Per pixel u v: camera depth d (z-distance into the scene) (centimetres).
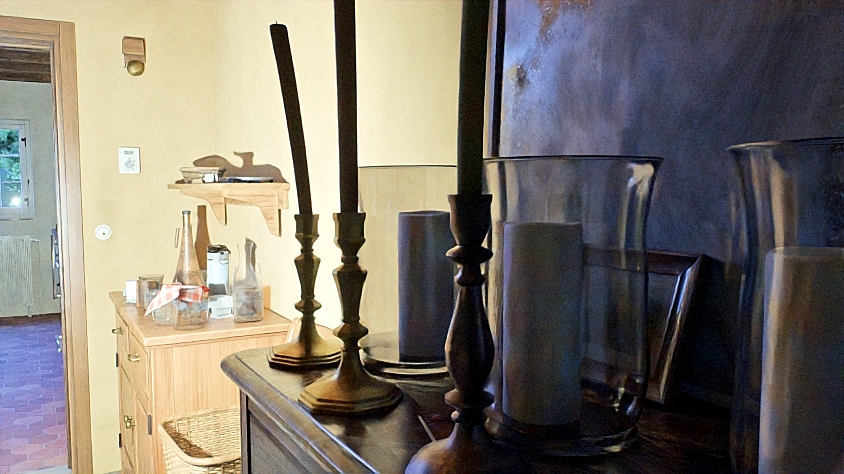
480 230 58.3
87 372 316.6
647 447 68.1
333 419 76.6
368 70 185.1
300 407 80.8
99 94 312.9
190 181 302.9
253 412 100.4
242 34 289.7
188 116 332.7
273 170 260.3
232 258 319.1
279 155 253.4
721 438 70.4
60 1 302.9
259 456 98.6
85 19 308.2
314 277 102.2
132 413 271.6
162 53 325.1
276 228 251.7
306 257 101.1
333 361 99.4
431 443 63.7
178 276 308.6
